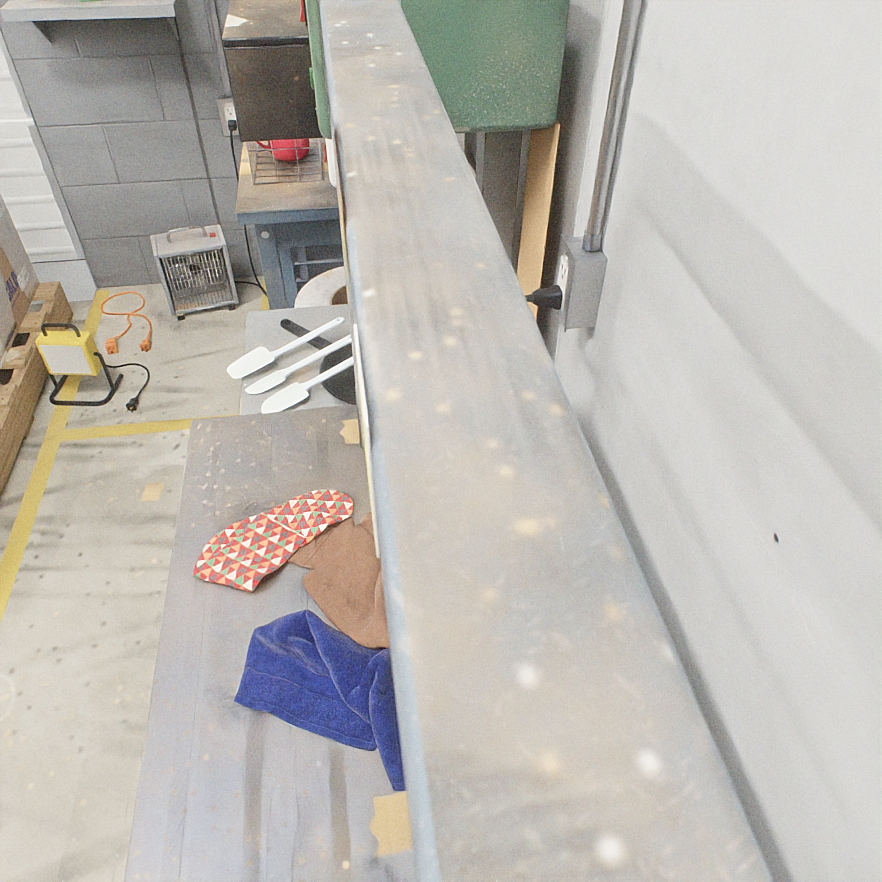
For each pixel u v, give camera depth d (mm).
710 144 672
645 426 889
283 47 917
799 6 530
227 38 902
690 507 788
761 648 670
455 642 174
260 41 908
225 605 828
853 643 540
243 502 941
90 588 1761
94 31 2154
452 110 934
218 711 737
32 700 1554
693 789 150
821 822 603
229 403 2258
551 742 157
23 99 2460
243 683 746
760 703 682
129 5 1955
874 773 531
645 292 850
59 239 2791
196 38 2206
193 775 691
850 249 502
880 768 524
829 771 585
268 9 1000
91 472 2040
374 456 227
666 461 838
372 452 230
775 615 641
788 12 543
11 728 1510
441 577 188
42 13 1937
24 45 2151
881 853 532
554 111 957
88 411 2226
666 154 762
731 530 704
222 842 650
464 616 179
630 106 840
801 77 535
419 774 154
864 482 511
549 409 236
